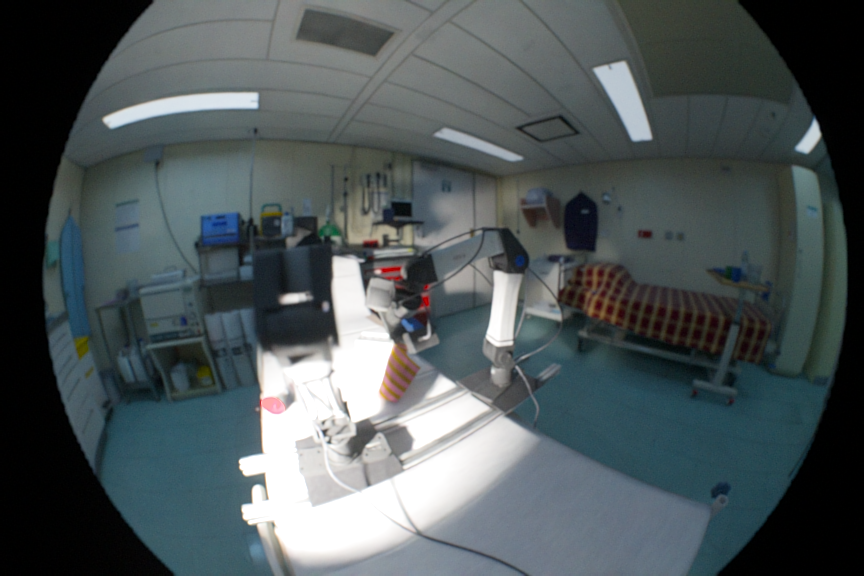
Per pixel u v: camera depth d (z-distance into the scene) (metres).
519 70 1.033
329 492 0.306
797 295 0.576
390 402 0.650
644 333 1.468
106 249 0.705
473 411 0.611
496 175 3.565
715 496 0.165
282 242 1.879
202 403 1.067
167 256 1.190
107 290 0.735
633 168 2.145
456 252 0.546
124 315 0.884
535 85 1.164
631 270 2.366
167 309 0.960
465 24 0.706
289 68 0.837
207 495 0.473
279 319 0.212
